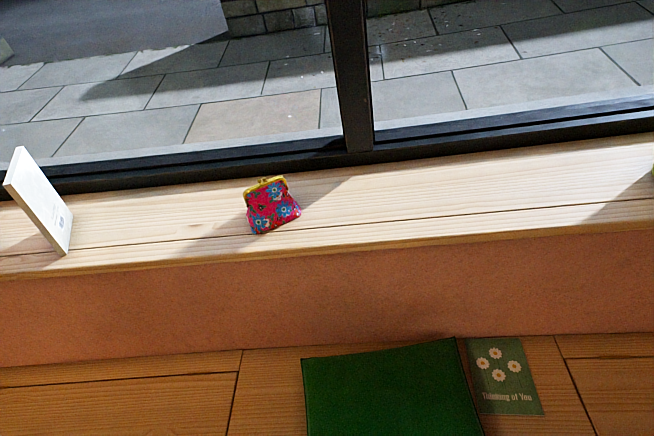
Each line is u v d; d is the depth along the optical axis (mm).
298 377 1031
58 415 1064
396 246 742
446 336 1043
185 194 919
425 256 835
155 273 894
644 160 779
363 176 871
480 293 915
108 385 1099
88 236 866
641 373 931
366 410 867
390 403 871
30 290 944
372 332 1041
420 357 952
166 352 1133
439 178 830
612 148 815
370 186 845
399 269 866
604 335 999
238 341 1087
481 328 1012
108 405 1061
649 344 971
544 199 748
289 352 1082
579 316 963
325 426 871
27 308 994
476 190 790
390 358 954
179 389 1059
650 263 831
